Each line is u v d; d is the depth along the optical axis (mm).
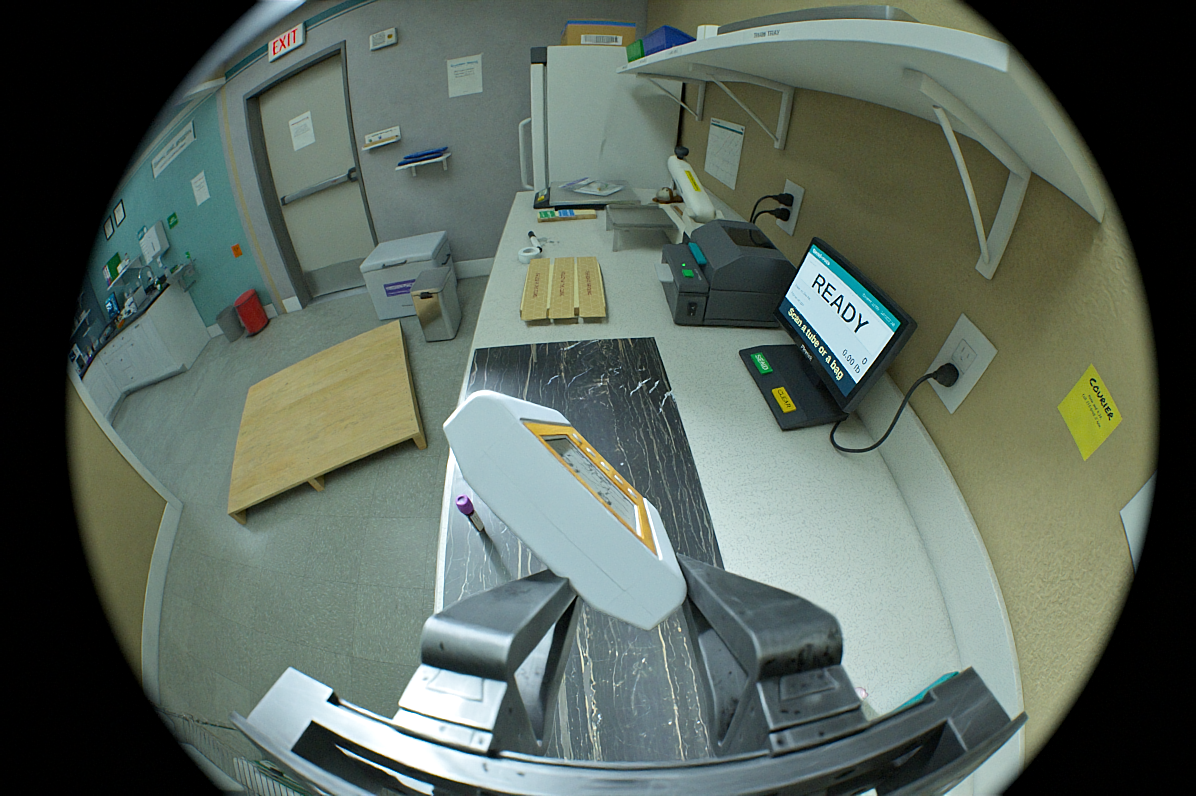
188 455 1358
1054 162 75
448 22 1135
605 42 979
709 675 84
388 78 1328
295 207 1877
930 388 424
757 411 580
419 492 1429
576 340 678
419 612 1101
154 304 1308
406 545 1268
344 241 2253
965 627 290
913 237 401
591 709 299
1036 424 232
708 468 506
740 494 479
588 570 104
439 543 415
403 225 2184
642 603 103
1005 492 280
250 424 1444
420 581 1180
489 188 2127
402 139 1701
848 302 468
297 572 1100
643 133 1263
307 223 2020
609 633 357
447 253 2241
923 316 420
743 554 423
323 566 1146
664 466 505
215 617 816
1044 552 196
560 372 618
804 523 449
